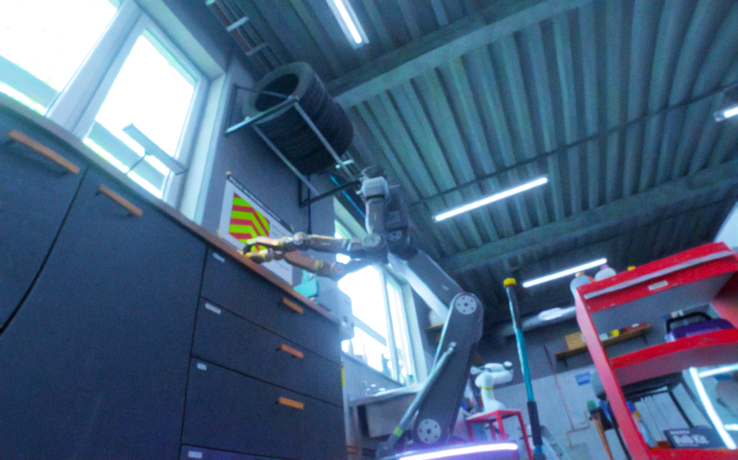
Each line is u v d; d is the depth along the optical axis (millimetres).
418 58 3580
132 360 908
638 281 1617
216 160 2480
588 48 3996
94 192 965
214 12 2924
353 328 3154
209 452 1013
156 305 1035
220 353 1191
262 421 1251
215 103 2856
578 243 7172
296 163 2991
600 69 4302
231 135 2744
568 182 5845
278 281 1592
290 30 3585
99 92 2003
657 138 5291
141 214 1044
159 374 965
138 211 1037
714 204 6640
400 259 1640
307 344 1661
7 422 688
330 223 4008
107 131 2370
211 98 2934
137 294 990
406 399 2948
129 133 1520
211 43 3023
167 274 1108
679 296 1711
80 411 765
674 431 1370
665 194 6003
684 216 7035
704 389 2201
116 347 881
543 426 4638
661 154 5536
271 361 1404
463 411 3799
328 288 3453
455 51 3566
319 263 1868
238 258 1407
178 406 981
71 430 745
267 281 1545
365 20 3610
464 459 1033
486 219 6230
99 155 996
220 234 2268
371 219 1521
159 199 1154
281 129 2698
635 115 4816
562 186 5904
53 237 829
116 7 2557
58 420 734
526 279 8079
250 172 2808
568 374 7682
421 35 3721
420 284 1575
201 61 2963
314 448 1449
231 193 2505
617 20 3763
